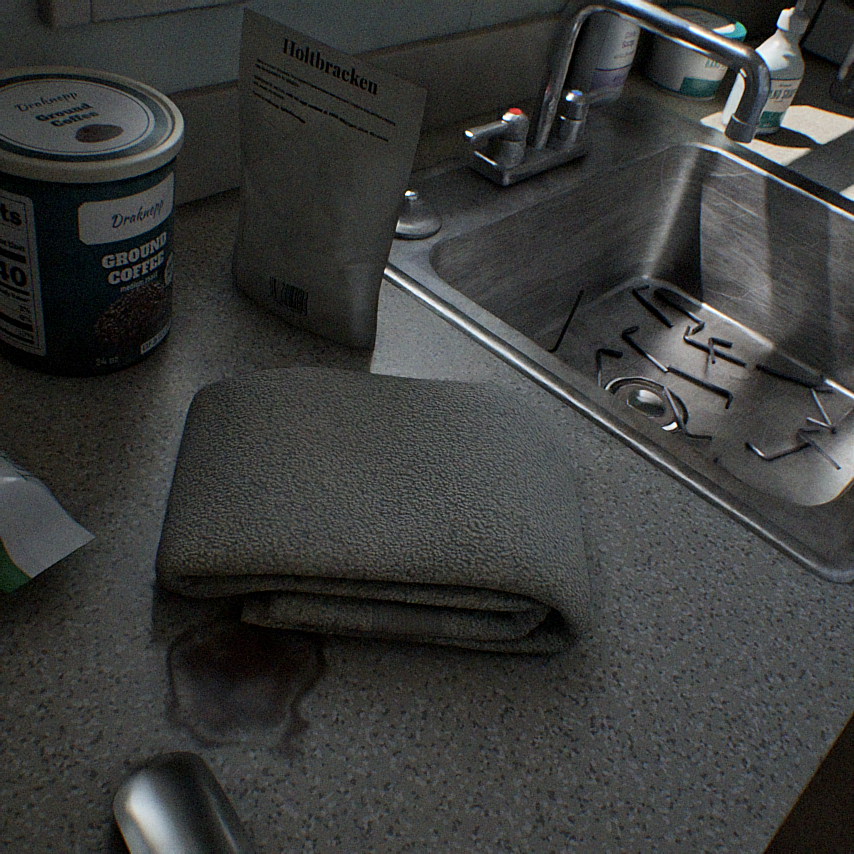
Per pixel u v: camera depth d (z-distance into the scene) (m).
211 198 0.801
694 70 1.157
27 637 0.465
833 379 1.082
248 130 0.642
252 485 0.502
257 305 0.701
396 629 0.490
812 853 1.464
